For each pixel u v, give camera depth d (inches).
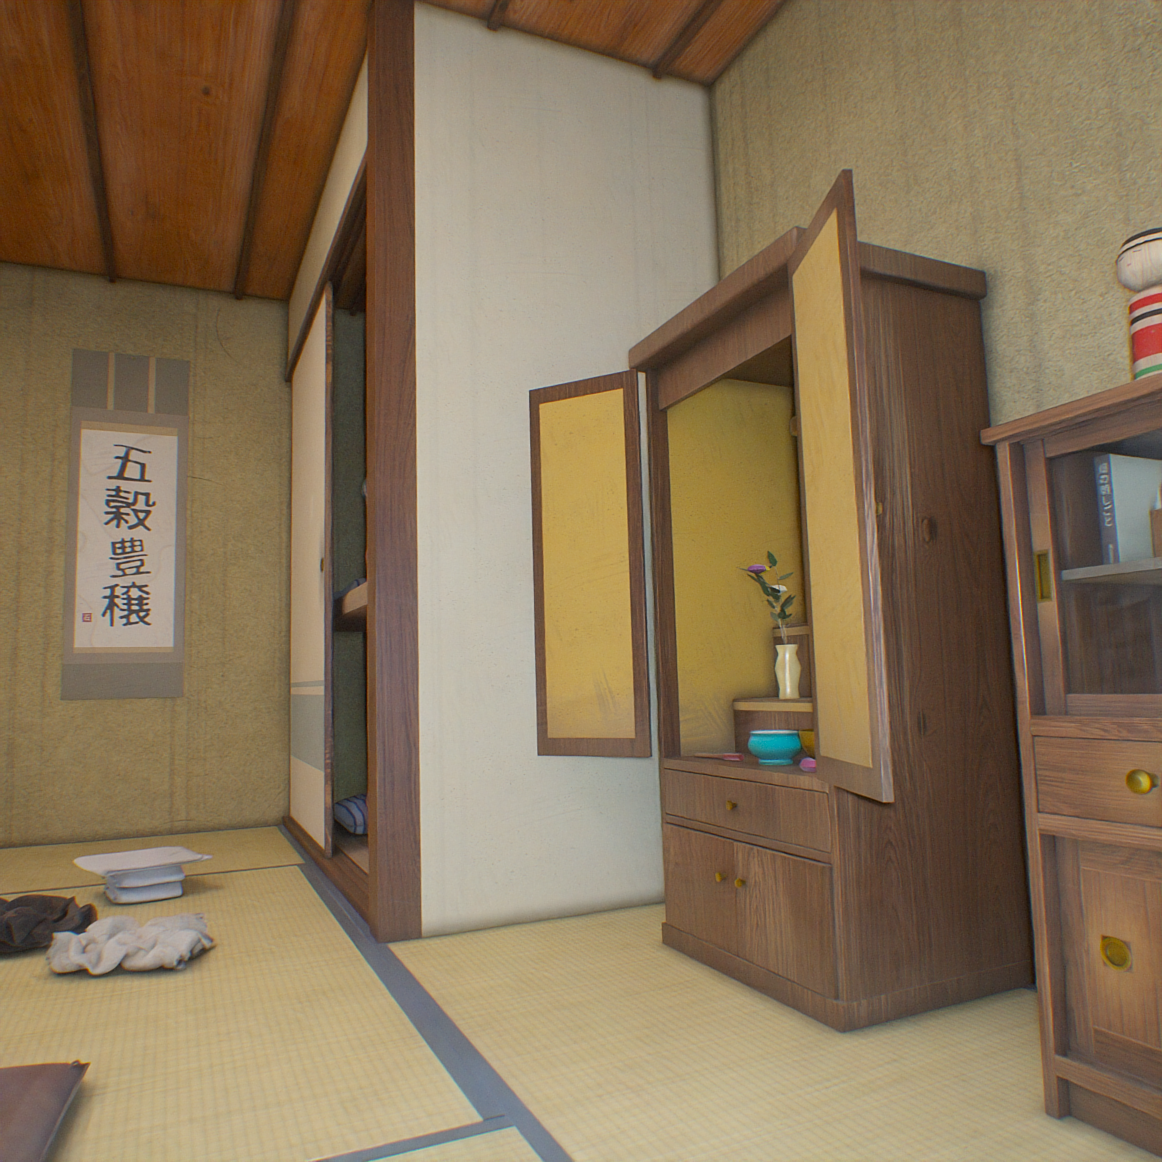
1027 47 58.14
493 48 83.25
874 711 42.04
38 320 127.63
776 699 67.44
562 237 84.14
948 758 55.42
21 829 120.05
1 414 124.40
